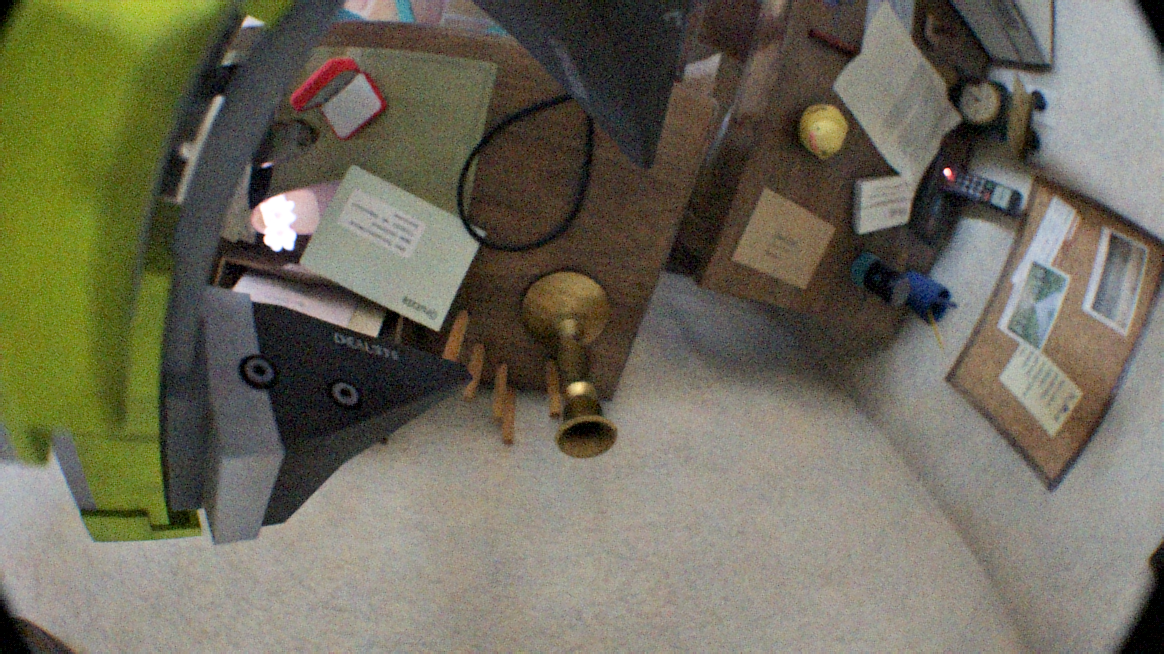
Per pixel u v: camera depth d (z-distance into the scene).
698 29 0.931
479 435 0.424
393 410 0.072
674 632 0.255
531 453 0.421
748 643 0.245
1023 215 0.330
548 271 0.410
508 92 0.315
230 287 0.323
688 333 0.831
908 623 0.238
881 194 0.451
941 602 0.254
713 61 0.802
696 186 0.934
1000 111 0.285
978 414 0.408
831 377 0.815
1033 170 0.301
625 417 0.523
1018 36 0.201
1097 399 0.160
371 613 0.208
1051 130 0.236
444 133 0.326
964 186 0.402
